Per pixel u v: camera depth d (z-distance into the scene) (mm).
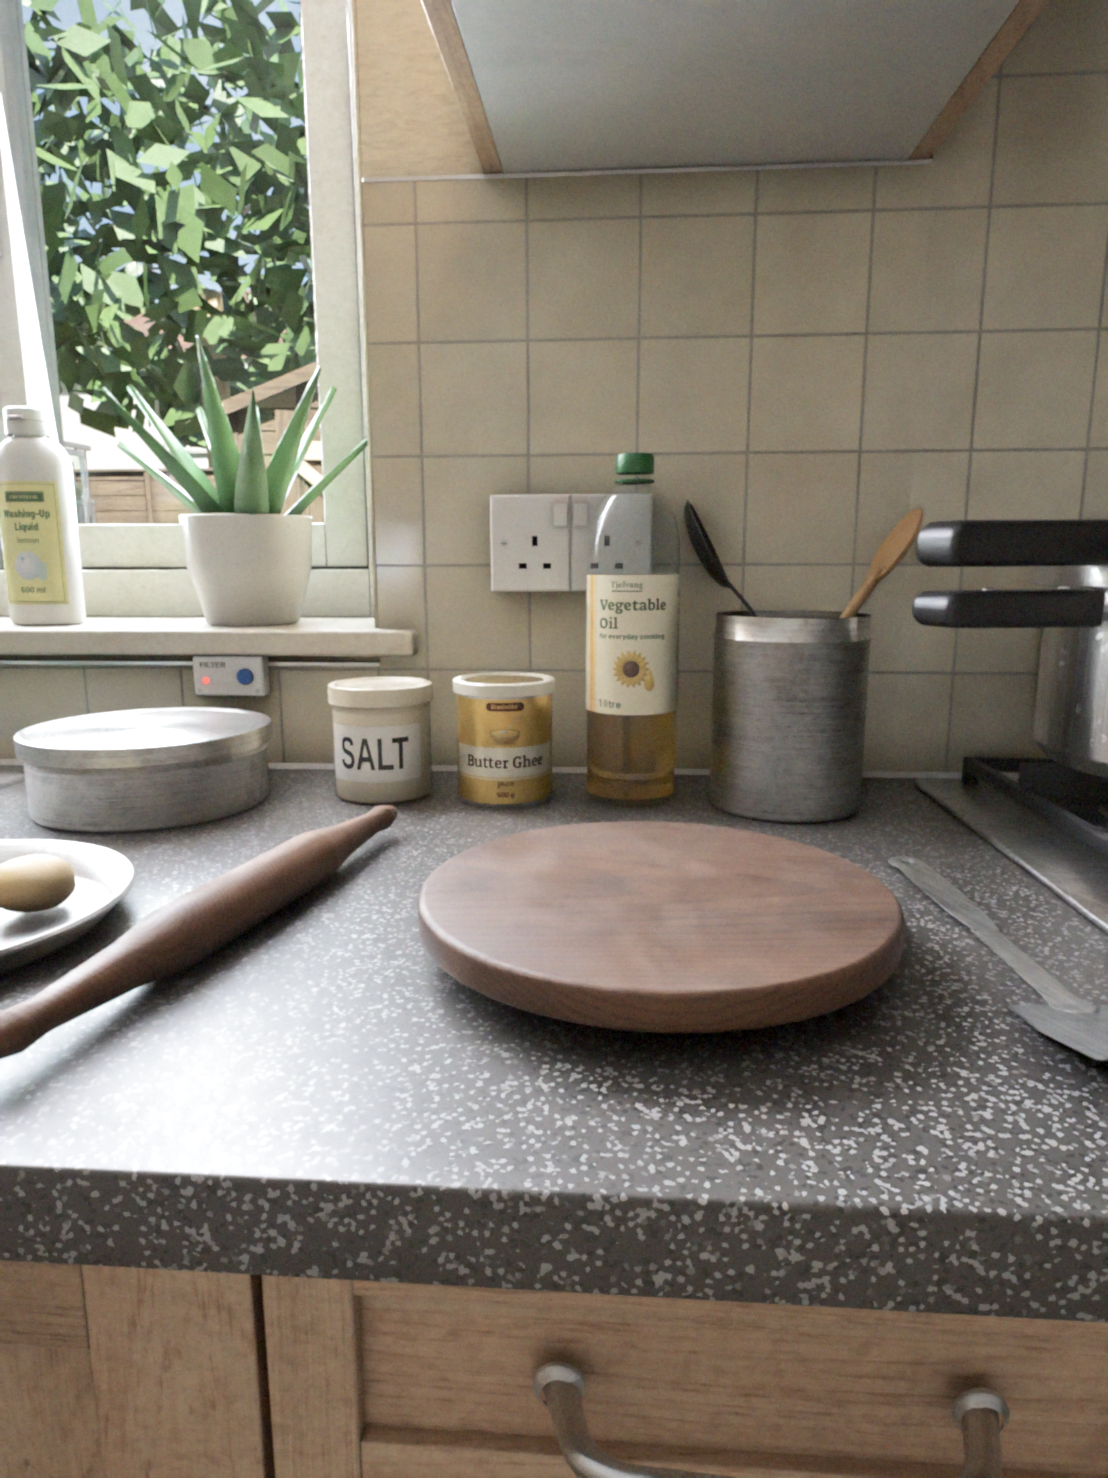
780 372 822
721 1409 366
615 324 825
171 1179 313
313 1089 363
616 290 820
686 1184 307
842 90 669
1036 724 736
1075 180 777
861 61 630
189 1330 369
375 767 778
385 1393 377
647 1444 372
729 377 826
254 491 862
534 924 437
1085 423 811
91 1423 391
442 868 516
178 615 1088
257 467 834
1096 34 756
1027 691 857
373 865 629
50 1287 370
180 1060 384
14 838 693
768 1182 308
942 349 809
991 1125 339
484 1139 331
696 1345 362
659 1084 366
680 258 811
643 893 477
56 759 692
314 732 916
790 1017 377
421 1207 307
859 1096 357
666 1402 368
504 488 859
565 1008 378
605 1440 373
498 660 889
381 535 875
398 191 818
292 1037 402
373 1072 375
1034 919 532
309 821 736
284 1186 310
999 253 792
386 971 467
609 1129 337
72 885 545
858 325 810
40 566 928
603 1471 321
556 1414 344
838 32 595
